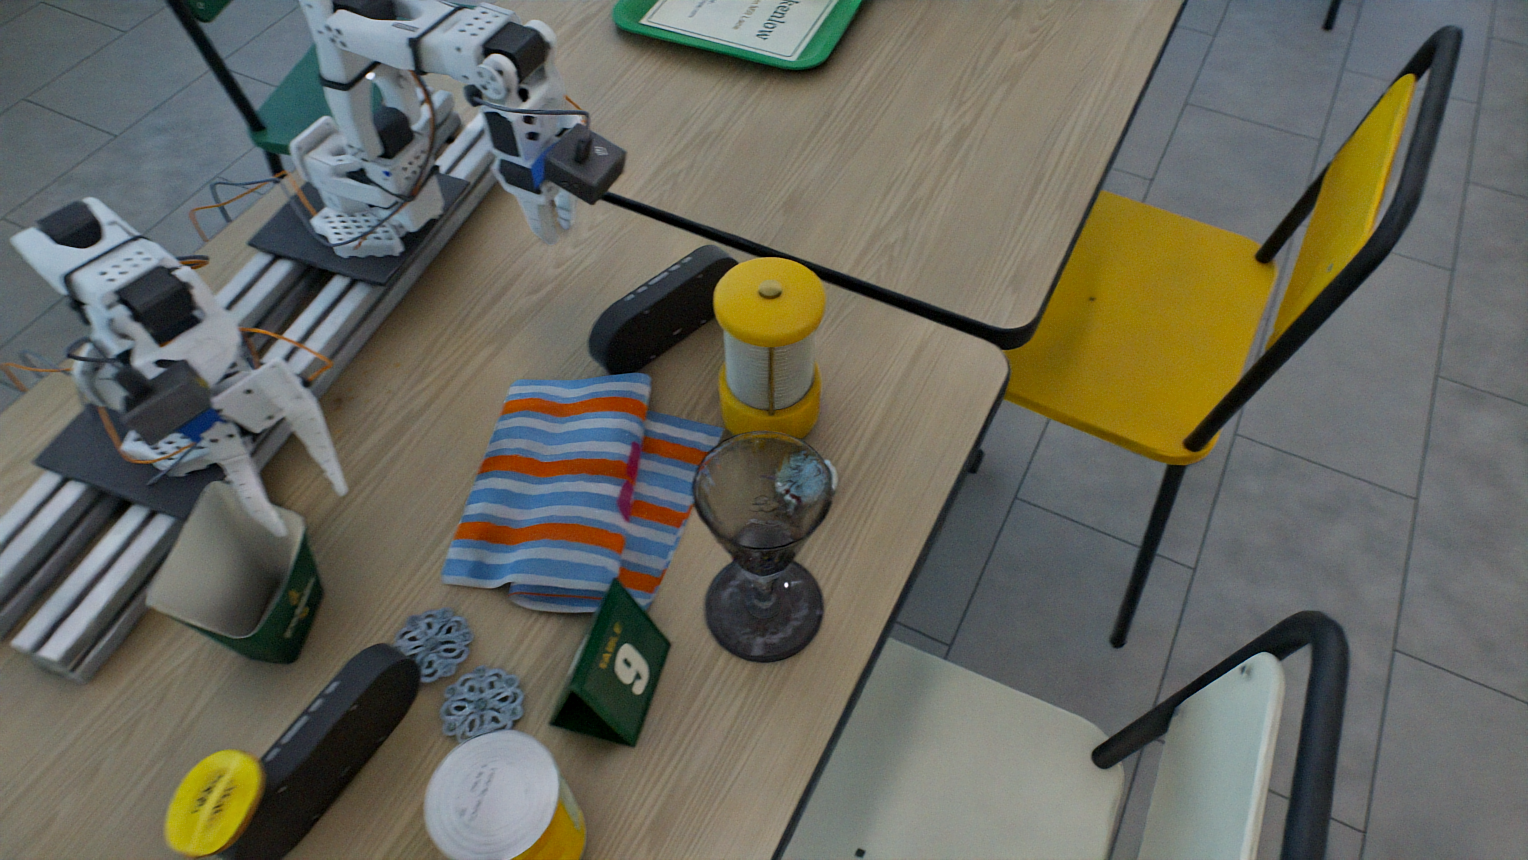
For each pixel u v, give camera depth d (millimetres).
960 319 938
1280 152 2234
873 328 928
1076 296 1357
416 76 835
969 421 865
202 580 688
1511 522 1674
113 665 736
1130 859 1364
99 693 724
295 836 656
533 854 577
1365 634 1557
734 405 821
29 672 733
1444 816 1397
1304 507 1692
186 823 586
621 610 684
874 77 1154
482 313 940
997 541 1655
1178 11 1233
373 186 890
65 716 714
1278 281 2001
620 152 709
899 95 1134
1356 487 1715
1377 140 1116
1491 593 1598
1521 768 1436
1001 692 1022
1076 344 1304
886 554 789
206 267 976
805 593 763
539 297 952
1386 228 898
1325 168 1253
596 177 694
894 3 1243
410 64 711
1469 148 2241
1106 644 1548
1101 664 1529
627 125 1103
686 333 916
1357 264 922
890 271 971
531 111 661
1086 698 1497
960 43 1193
